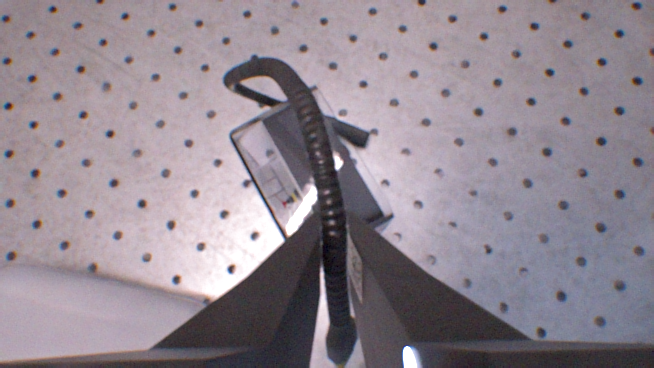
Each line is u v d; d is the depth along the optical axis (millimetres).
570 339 243
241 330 59
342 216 99
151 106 287
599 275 250
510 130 276
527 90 276
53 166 282
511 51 283
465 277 253
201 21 301
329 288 107
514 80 278
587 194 260
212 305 66
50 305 223
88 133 285
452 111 276
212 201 271
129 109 288
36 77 296
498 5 290
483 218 260
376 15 293
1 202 278
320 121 103
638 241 253
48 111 290
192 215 270
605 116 270
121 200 274
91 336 218
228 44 294
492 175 266
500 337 56
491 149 269
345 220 100
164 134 283
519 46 283
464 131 273
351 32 292
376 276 74
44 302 223
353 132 264
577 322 245
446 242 258
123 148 282
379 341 75
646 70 275
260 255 262
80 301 224
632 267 250
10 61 305
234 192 272
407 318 61
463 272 254
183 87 289
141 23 301
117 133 284
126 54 297
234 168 275
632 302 246
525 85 277
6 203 278
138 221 271
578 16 286
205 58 293
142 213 272
